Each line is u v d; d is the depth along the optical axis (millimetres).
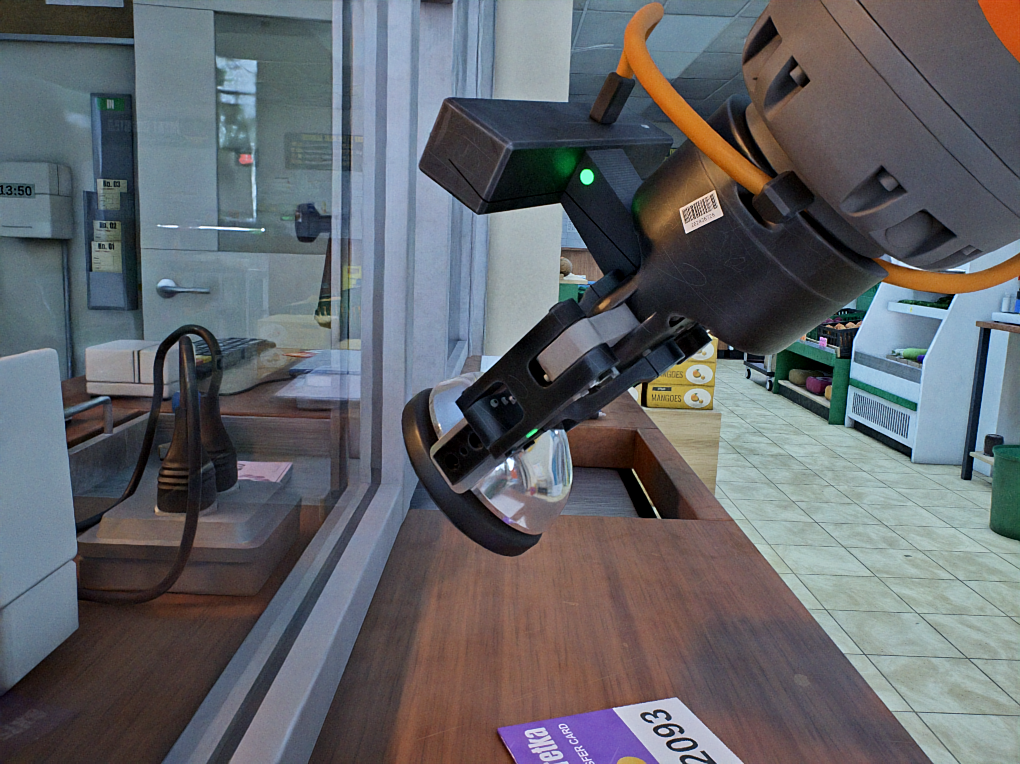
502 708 360
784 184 231
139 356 975
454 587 484
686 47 7692
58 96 2386
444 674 386
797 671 402
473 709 358
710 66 8451
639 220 264
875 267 249
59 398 375
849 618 2679
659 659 408
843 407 5789
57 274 2468
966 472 4444
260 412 946
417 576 498
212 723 289
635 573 516
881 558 3231
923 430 4755
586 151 287
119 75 2376
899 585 2969
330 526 492
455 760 322
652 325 262
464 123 255
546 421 267
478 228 2409
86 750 319
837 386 5765
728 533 597
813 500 3971
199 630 419
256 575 459
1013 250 4591
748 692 381
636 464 926
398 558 525
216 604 450
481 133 252
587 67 8735
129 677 373
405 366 571
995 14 180
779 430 5547
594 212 292
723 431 5445
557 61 2368
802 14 213
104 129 2391
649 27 277
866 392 5442
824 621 2649
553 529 591
